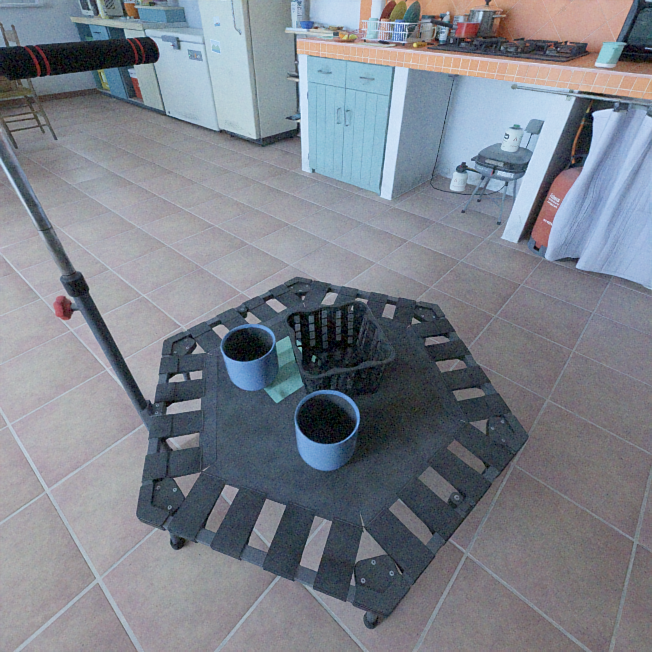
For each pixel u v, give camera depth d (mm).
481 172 2453
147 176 3141
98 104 5062
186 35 3596
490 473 958
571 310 1874
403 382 1186
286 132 3890
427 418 1086
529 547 1067
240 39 3140
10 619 932
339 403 973
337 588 767
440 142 2961
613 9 2082
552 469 1244
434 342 1690
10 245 2277
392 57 2296
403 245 2336
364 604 747
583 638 918
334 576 783
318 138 2980
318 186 3026
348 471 963
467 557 1047
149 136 3993
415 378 1198
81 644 898
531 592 987
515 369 1574
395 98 2426
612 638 919
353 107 2637
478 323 1791
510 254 2270
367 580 784
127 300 1890
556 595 983
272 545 826
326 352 1274
